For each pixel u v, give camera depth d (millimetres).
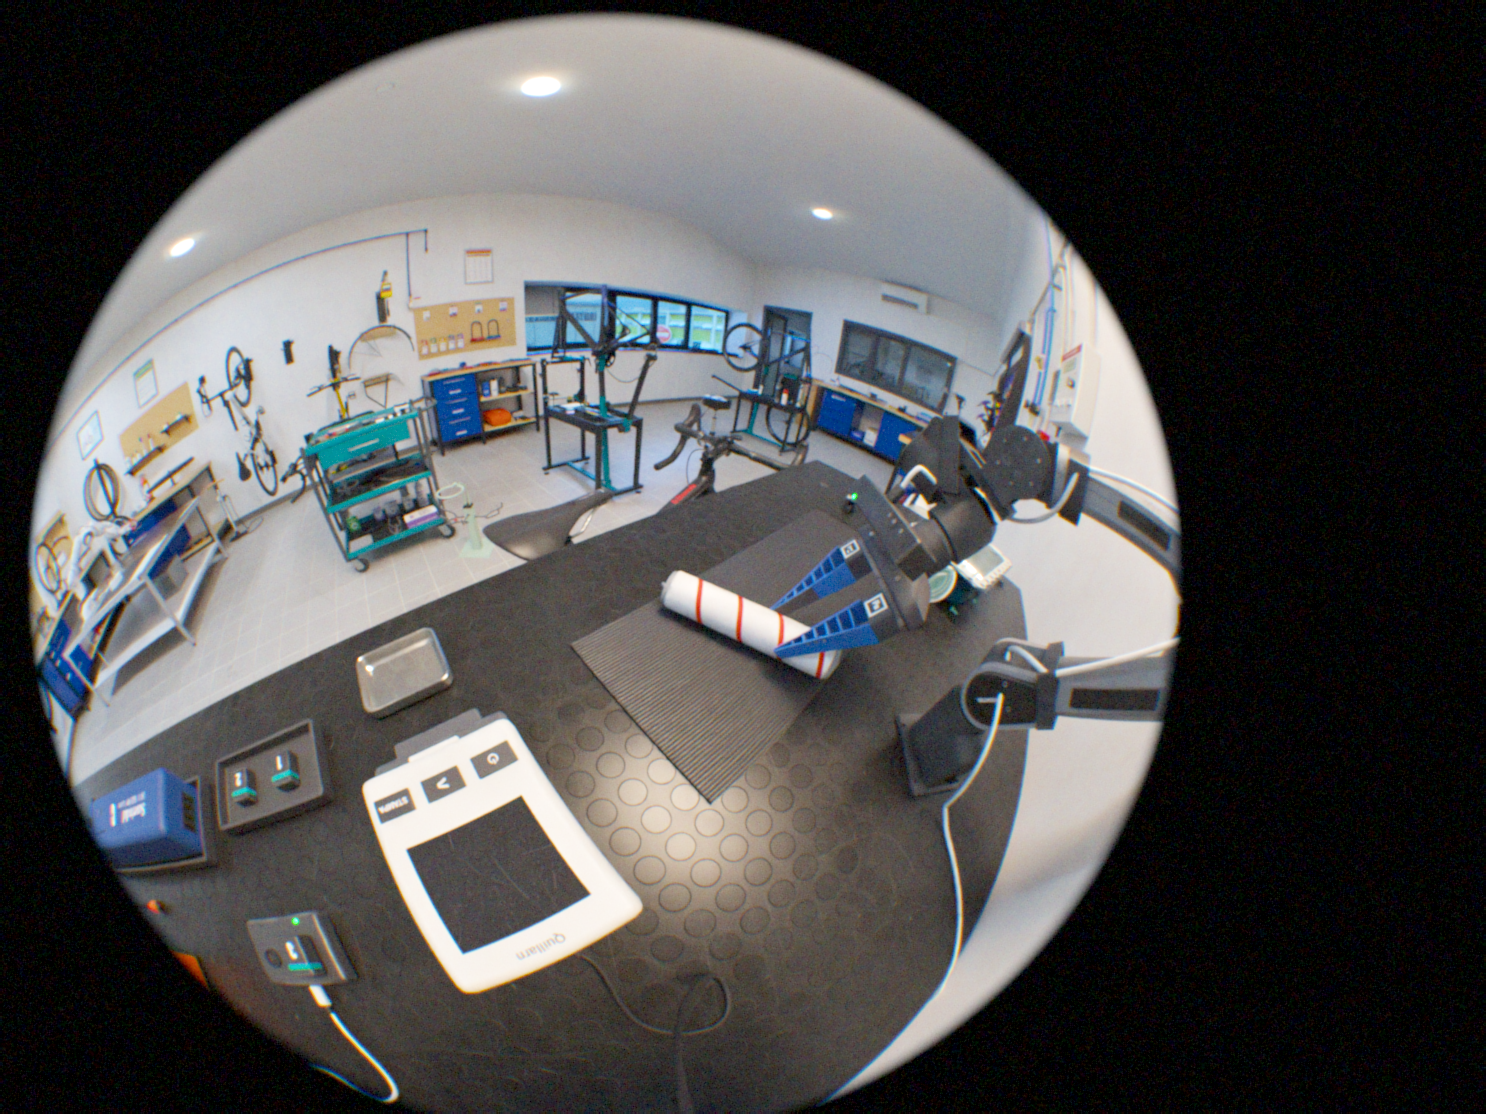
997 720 135
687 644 363
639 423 2188
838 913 139
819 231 2291
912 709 279
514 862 135
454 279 2539
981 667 164
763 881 178
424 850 132
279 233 908
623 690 319
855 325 3655
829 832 200
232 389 1425
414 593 1698
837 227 1990
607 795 244
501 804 161
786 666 337
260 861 128
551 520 548
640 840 215
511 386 3773
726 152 1122
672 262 3679
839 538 541
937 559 203
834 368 4416
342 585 1729
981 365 2204
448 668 313
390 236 1790
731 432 3941
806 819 214
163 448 1273
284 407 2235
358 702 290
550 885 127
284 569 1840
